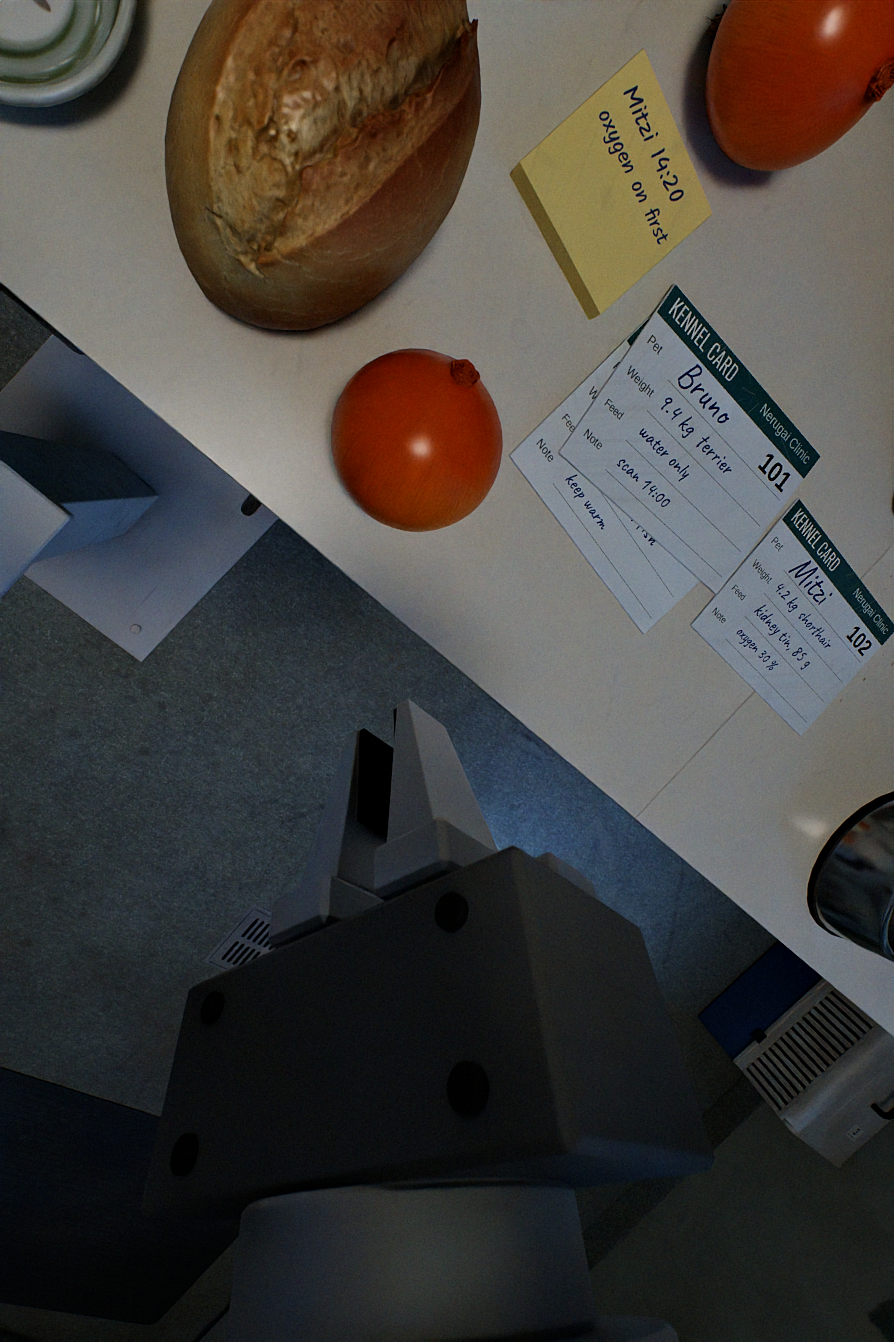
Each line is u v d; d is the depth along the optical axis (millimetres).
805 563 387
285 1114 96
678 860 1719
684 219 289
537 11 257
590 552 346
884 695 447
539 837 1561
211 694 1220
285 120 188
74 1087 1453
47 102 213
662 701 397
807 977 1828
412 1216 77
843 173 313
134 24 228
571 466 326
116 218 245
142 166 242
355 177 199
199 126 192
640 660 382
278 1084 100
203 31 187
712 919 1841
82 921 1314
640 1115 82
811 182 310
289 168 196
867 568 403
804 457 358
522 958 83
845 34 226
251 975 120
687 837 445
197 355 268
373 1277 73
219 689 1221
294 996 109
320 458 295
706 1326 1848
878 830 467
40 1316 1678
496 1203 80
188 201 209
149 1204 105
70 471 687
